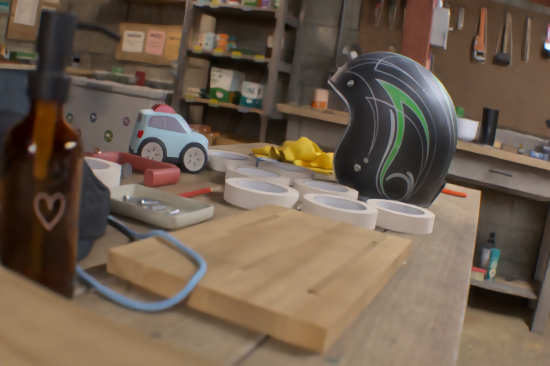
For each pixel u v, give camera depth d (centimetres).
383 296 52.4
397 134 98.4
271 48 375.5
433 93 100.1
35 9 431.6
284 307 40.6
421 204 105.0
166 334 36.8
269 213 70.6
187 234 54.8
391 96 98.7
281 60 375.4
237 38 413.6
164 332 37.1
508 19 332.6
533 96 335.0
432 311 50.1
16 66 360.8
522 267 347.6
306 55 394.6
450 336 44.4
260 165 108.7
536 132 336.0
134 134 98.8
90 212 48.7
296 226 66.3
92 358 20.7
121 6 452.9
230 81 371.8
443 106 100.6
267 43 376.5
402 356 39.5
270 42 375.3
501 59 335.1
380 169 100.7
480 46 340.5
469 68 352.8
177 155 98.2
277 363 35.7
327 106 389.2
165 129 97.4
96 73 398.6
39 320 22.6
